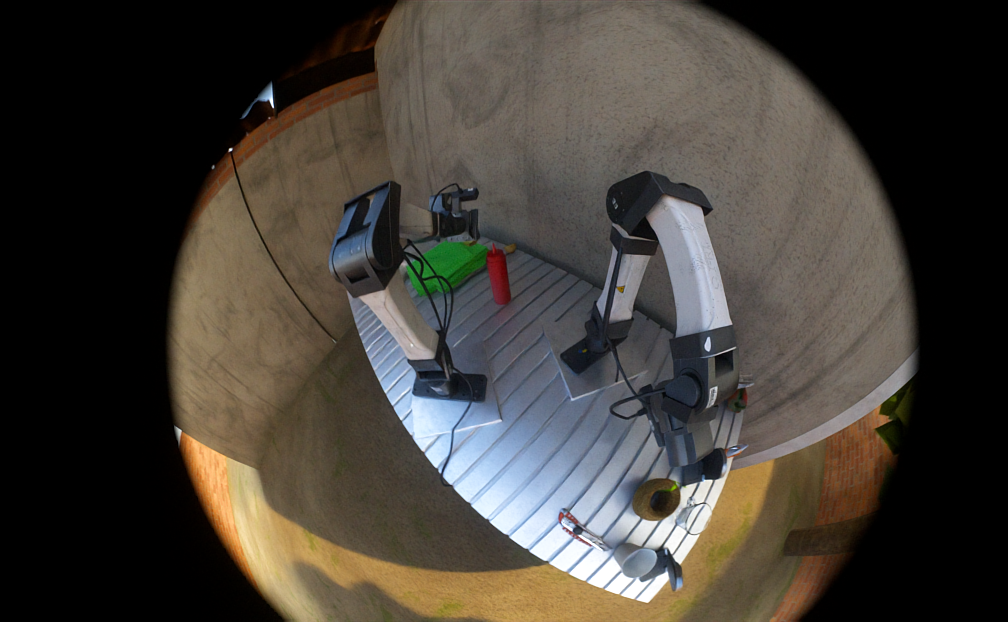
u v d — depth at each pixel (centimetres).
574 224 65.2
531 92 29.9
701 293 15.9
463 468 39.0
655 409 25.6
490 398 47.5
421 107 44.6
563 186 55.9
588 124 33.7
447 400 46.7
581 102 28.1
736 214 27.4
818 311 17.8
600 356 52.9
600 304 40.9
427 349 34.2
